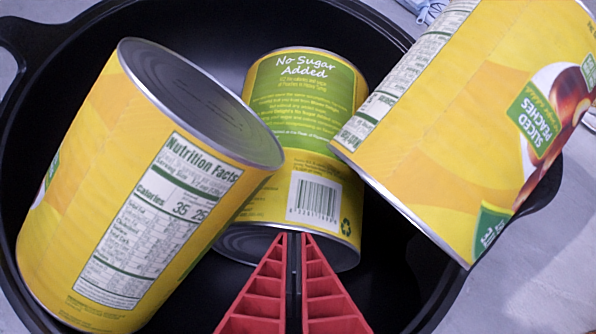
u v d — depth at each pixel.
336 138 0.149
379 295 0.198
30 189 0.182
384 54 0.239
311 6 0.246
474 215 0.121
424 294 0.165
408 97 0.129
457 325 0.226
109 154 0.114
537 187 0.154
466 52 0.123
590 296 0.245
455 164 0.118
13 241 0.149
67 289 0.130
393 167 0.124
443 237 0.121
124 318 0.145
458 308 0.232
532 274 0.249
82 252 0.124
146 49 0.143
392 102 0.133
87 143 0.118
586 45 0.113
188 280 0.215
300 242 0.151
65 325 0.140
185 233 0.130
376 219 0.236
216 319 0.202
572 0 0.111
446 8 0.145
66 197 0.122
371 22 0.236
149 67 0.127
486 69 0.118
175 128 0.110
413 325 0.151
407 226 0.220
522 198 0.130
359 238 0.182
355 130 0.140
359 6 0.234
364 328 0.113
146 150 0.112
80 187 0.119
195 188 0.120
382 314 0.183
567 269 0.254
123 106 0.111
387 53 0.237
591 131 0.331
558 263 0.256
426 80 0.128
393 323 0.165
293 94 0.190
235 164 0.121
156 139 0.111
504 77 0.116
